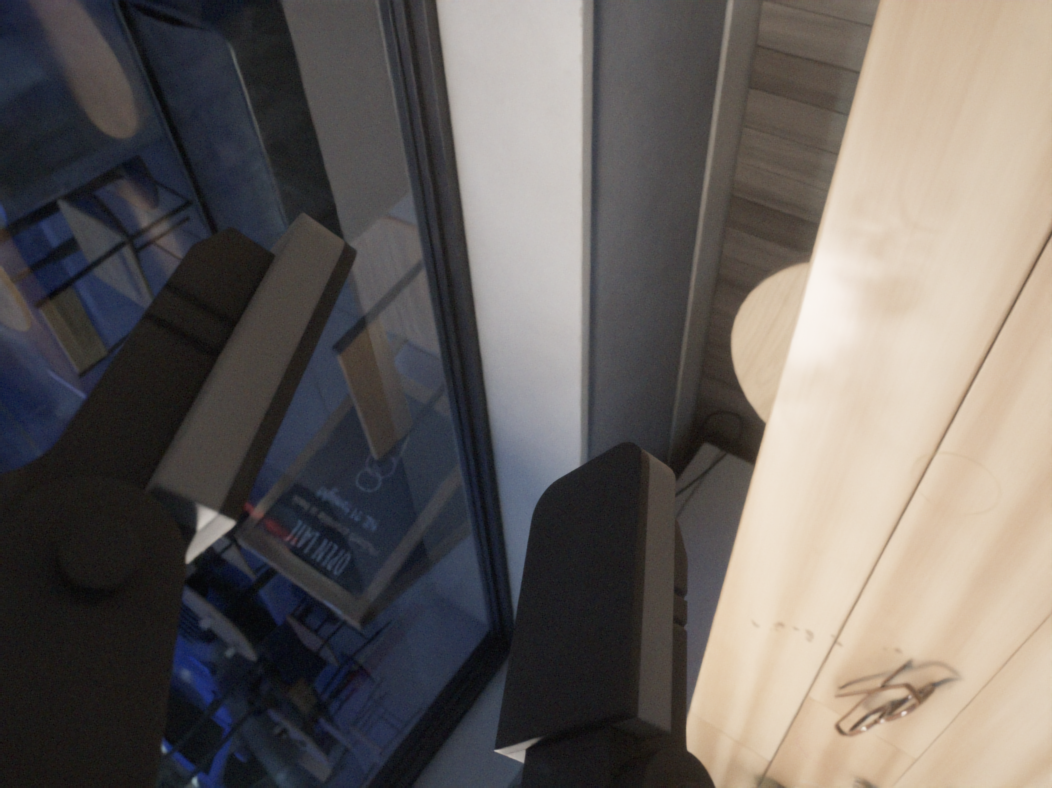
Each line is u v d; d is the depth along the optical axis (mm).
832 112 1530
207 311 76
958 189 408
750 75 1574
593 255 1337
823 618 716
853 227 455
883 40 384
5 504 57
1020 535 526
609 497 105
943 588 601
